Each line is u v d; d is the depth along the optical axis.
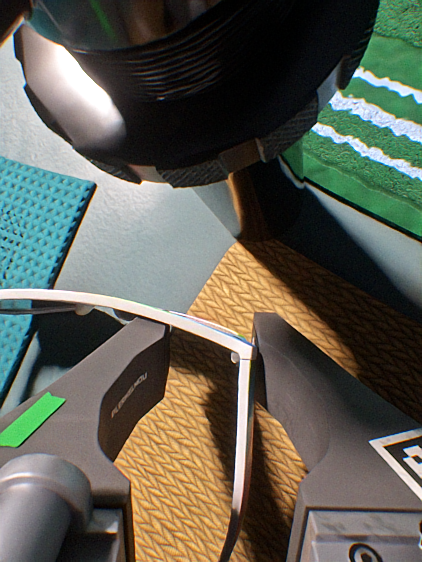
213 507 0.157
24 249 0.201
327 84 0.055
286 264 0.163
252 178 0.097
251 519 0.152
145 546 0.162
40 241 0.199
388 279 0.155
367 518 0.064
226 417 0.160
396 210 0.153
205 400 0.163
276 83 0.055
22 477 0.055
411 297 0.152
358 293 0.153
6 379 0.193
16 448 0.075
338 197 0.163
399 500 0.067
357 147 0.161
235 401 0.160
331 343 0.153
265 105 0.055
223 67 0.055
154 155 0.059
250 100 0.056
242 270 0.167
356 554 0.060
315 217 0.166
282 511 0.150
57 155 0.207
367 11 0.053
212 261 0.176
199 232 0.179
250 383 0.118
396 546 0.062
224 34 0.050
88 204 0.198
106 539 0.061
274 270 0.164
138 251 0.186
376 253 0.158
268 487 0.152
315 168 0.164
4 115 0.221
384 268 0.156
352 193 0.159
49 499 0.055
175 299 0.178
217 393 0.163
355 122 0.163
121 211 0.192
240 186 0.100
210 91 0.058
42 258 0.197
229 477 0.157
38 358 0.193
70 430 0.080
